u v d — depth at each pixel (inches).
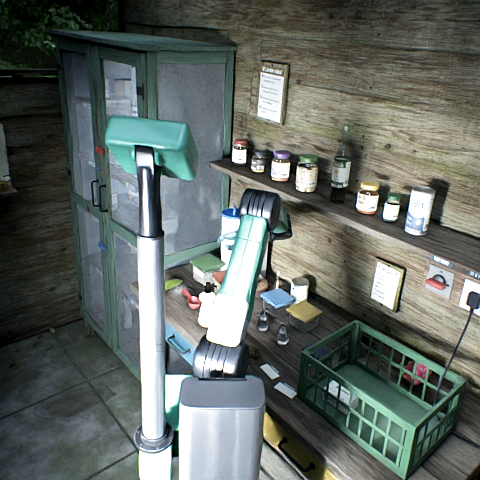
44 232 124.16
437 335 69.15
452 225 63.91
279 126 85.36
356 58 70.30
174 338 80.04
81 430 101.59
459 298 55.91
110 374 117.46
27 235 121.62
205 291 74.24
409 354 61.74
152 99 80.92
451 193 63.22
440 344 69.02
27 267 124.17
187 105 86.15
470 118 59.45
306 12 75.60
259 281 85.45
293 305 78.07
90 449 97.37
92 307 122.19
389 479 52.49
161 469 42.23
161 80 81.32
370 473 53.01
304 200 71.06
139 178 33.86
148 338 38.44
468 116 59.44
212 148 92.85
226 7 89.71
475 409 63.00
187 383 40.97
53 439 99.26
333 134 75.97
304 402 61.88
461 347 66.69
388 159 69.55
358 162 73.59
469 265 54.04
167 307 80.54
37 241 123.62
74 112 105.05
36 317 130.15
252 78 88.39
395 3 64.15
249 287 46.71
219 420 39.11
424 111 63.98
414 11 62.34
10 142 112.07
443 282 56.42
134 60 79.40
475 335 64.52
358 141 72.57
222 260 89.74
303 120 80.33
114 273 105.84
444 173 63.53
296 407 61.22
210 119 90.38
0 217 116.08
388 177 69.98
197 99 87.12
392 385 65.02
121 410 107.10
